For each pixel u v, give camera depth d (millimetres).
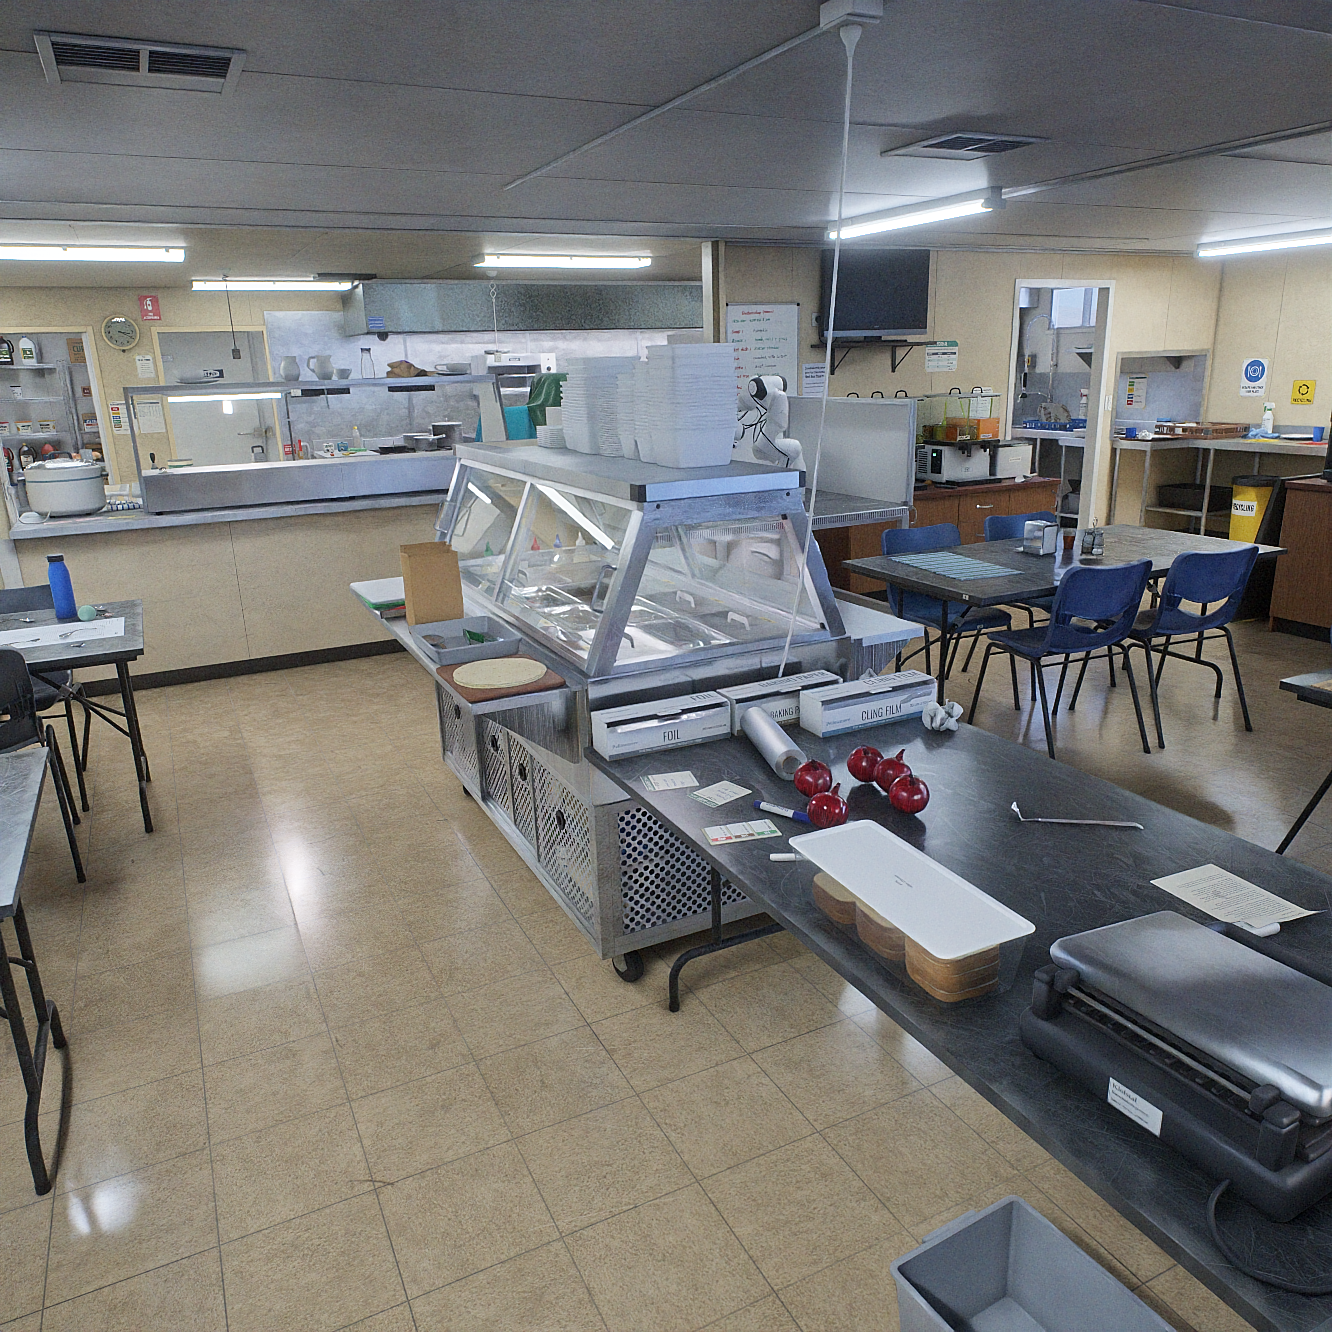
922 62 2584
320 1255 1979
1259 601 6258
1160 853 1886
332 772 4346
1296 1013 1197
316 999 2783
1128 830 1979
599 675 2491
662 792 2214
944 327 7344
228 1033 2651
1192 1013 1181
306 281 8343
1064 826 2003
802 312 6801
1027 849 1915
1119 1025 1286
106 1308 1879
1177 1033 1187
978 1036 1397
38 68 2420
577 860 3035
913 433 5618
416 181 4040
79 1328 1841
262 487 5586
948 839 1964
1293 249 7917
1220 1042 1142
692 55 2471
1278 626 6034
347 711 5113
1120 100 3044
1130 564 4019
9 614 4062
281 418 9252
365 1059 2536
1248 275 8264
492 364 9524
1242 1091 1097
